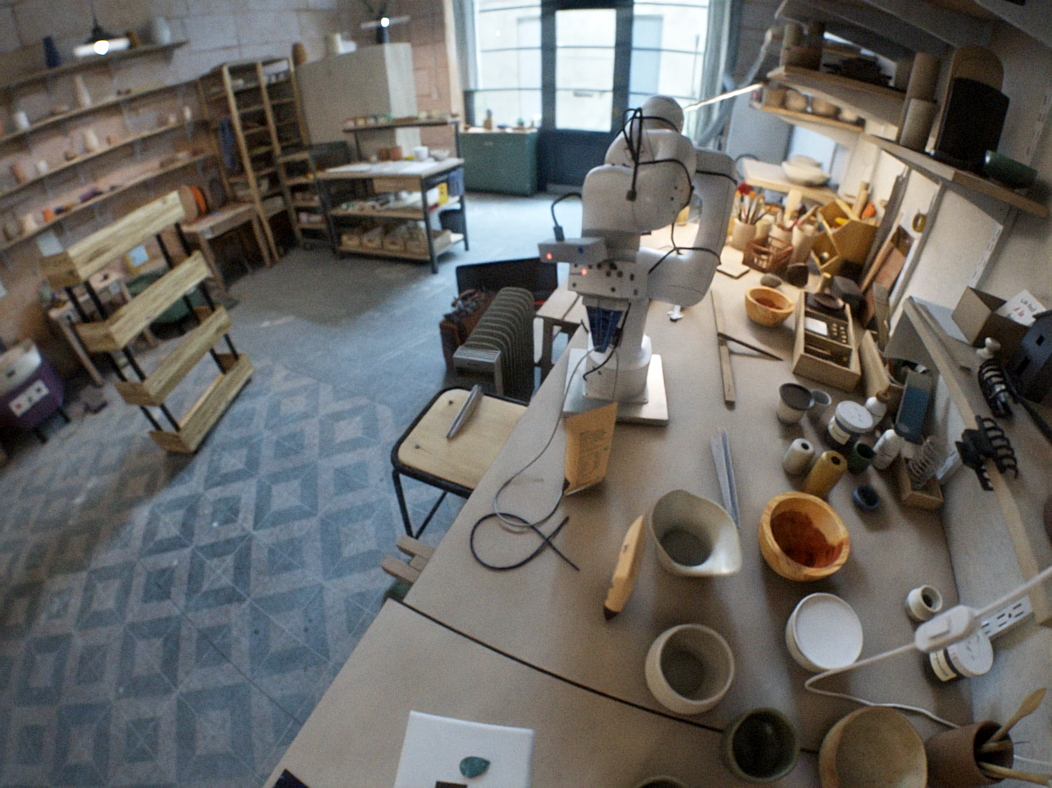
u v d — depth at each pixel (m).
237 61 2.524
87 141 1.855
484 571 0.546
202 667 1.025
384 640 0.466
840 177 1.505
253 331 2.630
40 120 1.548
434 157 2.936
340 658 1.122
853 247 1.092
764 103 1.350
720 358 0.898
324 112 3.199
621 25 3.404
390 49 2.684
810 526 0.547
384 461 1.761
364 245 3.341
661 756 0.358
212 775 0.773
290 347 2.455
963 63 0.419
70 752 0.671
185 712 0.898
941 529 0.532
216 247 3.370
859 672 0.394
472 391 1.138
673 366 0.886
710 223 0.577
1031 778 0.150
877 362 0.760
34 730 0.669
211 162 3.012
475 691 0.423
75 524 1.364
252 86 2.704
